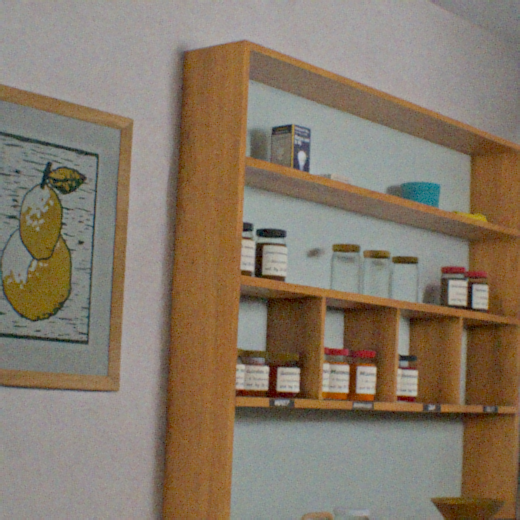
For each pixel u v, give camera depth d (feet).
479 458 11.254
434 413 11.013
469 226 10.700
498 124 12.178
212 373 8.224
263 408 9.205
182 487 8.283
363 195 9.355
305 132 9.074
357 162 10.240
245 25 9.256
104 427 8.020
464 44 11.737
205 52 8.586
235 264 8.204
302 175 8.786
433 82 11.267
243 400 8.212
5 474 7.379
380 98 9.612
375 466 10.285
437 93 11.312
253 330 9.151
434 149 11.172
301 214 9.640
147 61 8.447
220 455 8.104
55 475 7.682
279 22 9.571
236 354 8.176
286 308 9.168
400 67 10.854
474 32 11.899
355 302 9.345
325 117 9.927
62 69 7.853
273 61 8.688
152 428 8.356
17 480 7.447
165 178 8.544
